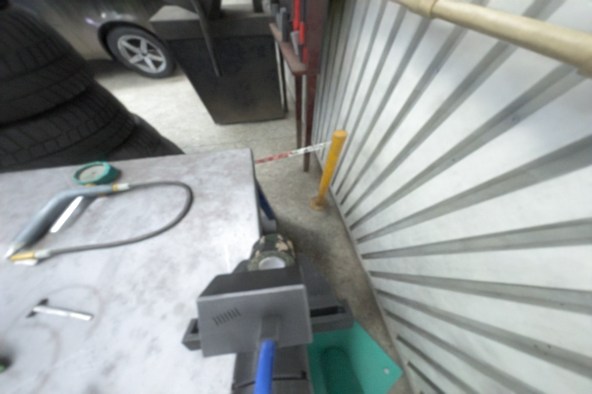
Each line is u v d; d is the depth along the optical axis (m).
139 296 0.273
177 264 0.301
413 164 0.459
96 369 0.226
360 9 0.537
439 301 0.472
